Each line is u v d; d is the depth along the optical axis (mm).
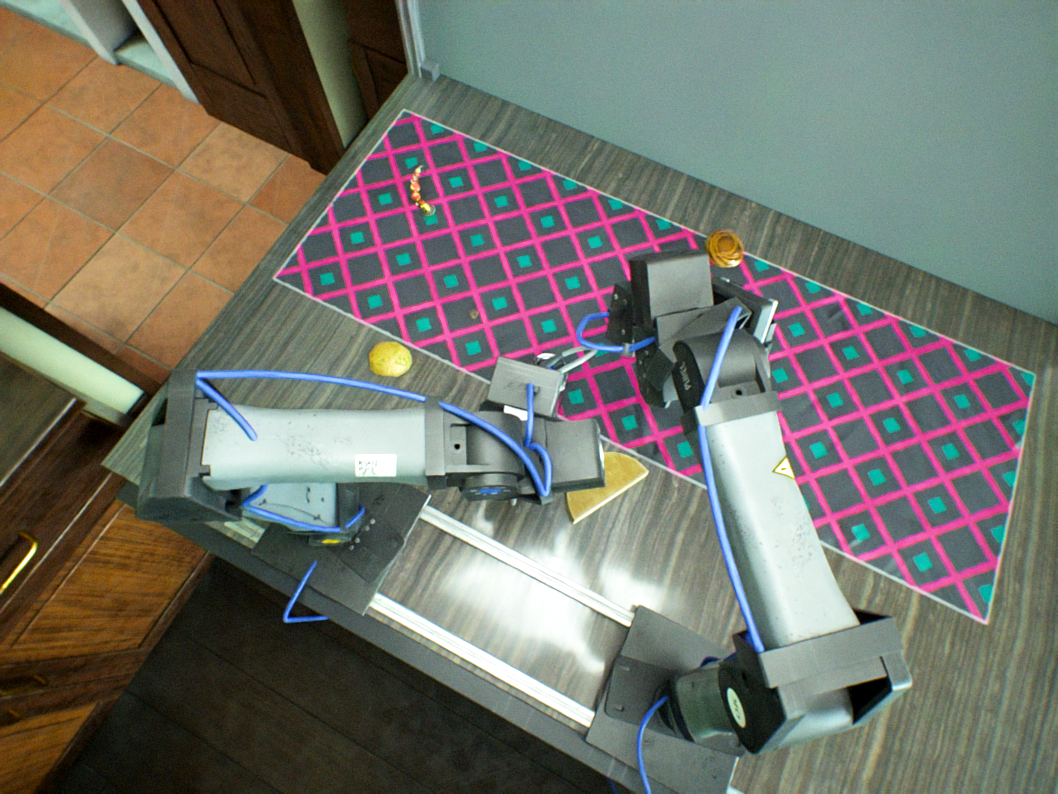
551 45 997
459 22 1044
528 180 1086
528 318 985
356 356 952
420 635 808
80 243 1917
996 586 853
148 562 1222
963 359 982
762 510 399
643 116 1035
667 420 928
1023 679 810
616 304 599
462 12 1023
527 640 809
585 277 1016
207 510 438
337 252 1019
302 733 1444
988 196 871
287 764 1420
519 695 785
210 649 1505
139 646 1345
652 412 932
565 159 1107
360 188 1069
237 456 411
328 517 660
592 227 1054
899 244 1018
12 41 2221
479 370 949
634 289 513
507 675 776
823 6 757
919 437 930
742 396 433
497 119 1137
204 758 1419
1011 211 875
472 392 936
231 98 1929
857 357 977
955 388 962
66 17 2203
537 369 556
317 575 806
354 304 985
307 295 988
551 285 1009
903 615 835
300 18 1494
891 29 743
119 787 1396
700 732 595
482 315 984
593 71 1003
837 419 937
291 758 1424
